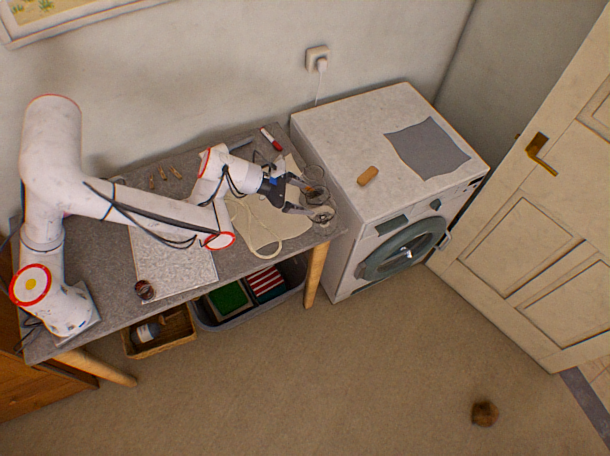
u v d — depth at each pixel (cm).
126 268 111.7
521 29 133.7
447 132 148.5
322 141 141.6
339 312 195.1
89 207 65.1
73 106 69.7
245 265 114.5
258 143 140.8
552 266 142.4
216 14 105.0
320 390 174.3
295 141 155.2
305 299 186.4
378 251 150.4
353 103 154.1
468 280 189.4
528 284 158.4
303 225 122.9
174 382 172.2
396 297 200.9
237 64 123.5
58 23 83.7
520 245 150.4
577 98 99.1
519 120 153.0
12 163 109.1
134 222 69.3
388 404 172.1
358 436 164.1
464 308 199.2
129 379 160.8
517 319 177.0
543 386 177.9
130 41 99.0
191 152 137.0
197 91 124.8
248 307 187.7
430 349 186.8
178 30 103.5
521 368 182.7
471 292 193.2
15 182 115.3
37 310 83.7
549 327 163.3
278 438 162.2
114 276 110.1
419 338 189.6
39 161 58.6
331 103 153.3
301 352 183.4
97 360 131.7
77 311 96.4
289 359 181.3
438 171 136.9
